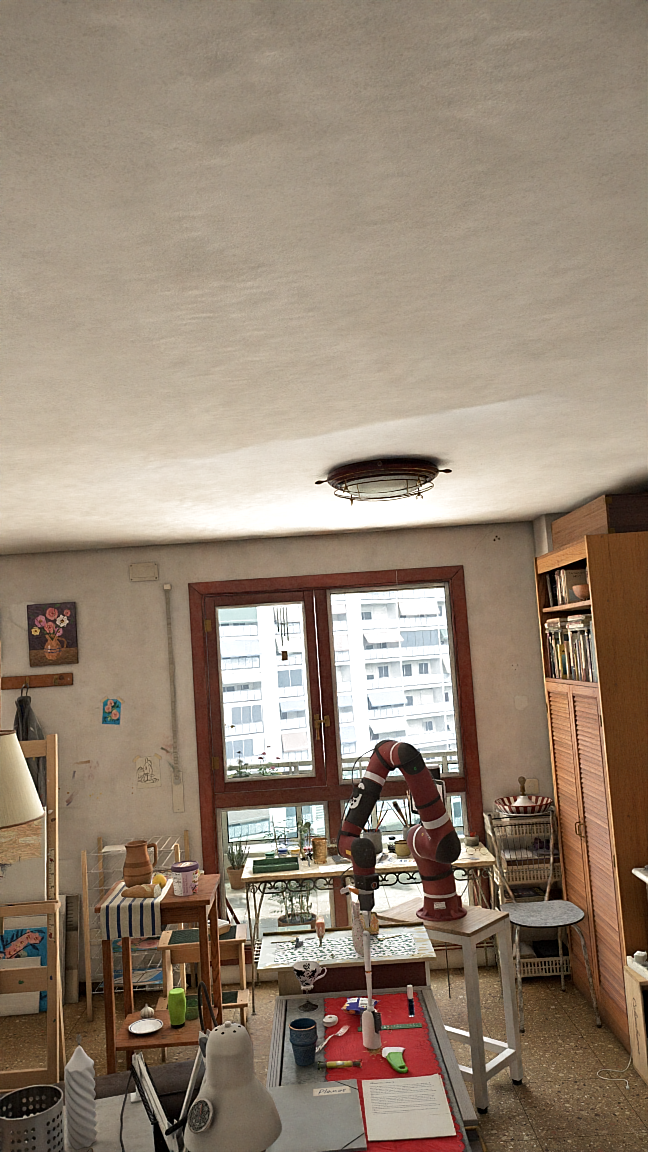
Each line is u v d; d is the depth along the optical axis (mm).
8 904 3576
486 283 1663
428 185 1297
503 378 2272
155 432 2577
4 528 4114
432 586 5066
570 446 3142
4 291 1562
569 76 1070
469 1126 2199
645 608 3818
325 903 6253
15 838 3646
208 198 1292
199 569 5038
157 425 2502
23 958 4693
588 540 3842
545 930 4879
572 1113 3321
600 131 1190
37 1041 4274
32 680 4965
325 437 2770
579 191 1345
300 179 1257
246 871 4570
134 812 4922
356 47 993
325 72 1031
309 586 5020
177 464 3013
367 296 1686
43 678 4966
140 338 1827
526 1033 4005
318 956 3167
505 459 3292
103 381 2086
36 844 3641
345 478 3210
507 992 3579
